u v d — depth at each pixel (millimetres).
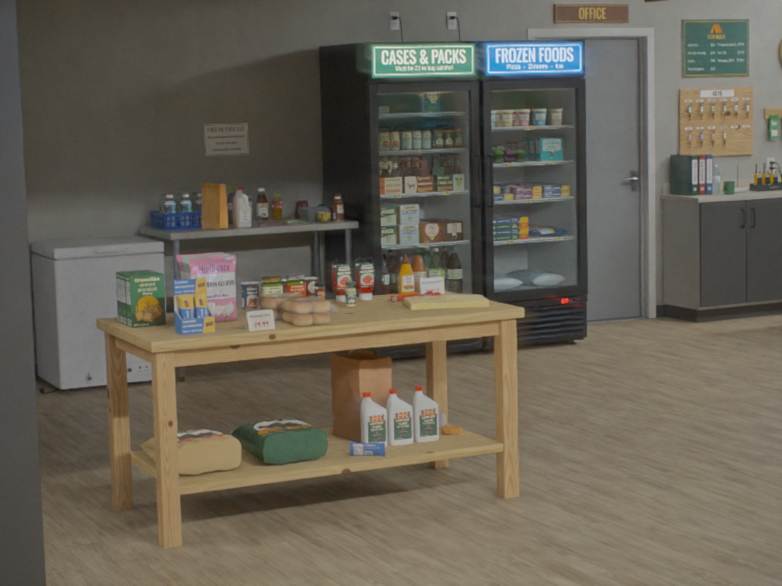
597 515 6578
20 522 5294
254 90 10572
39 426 8654
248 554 6150
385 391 6953
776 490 6905
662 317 12082
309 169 10790
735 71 12168
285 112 10679
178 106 10365
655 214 11997
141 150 10290
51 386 9847
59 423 8720
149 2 10219
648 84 11846
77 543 6363
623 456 7608
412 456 6679
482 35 11242
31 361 5258
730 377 9565
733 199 11700
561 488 7034
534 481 7171
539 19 11422
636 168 11980
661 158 11972
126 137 10240
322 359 10583
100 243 9743
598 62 11753
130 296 6496
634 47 11871
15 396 5247
